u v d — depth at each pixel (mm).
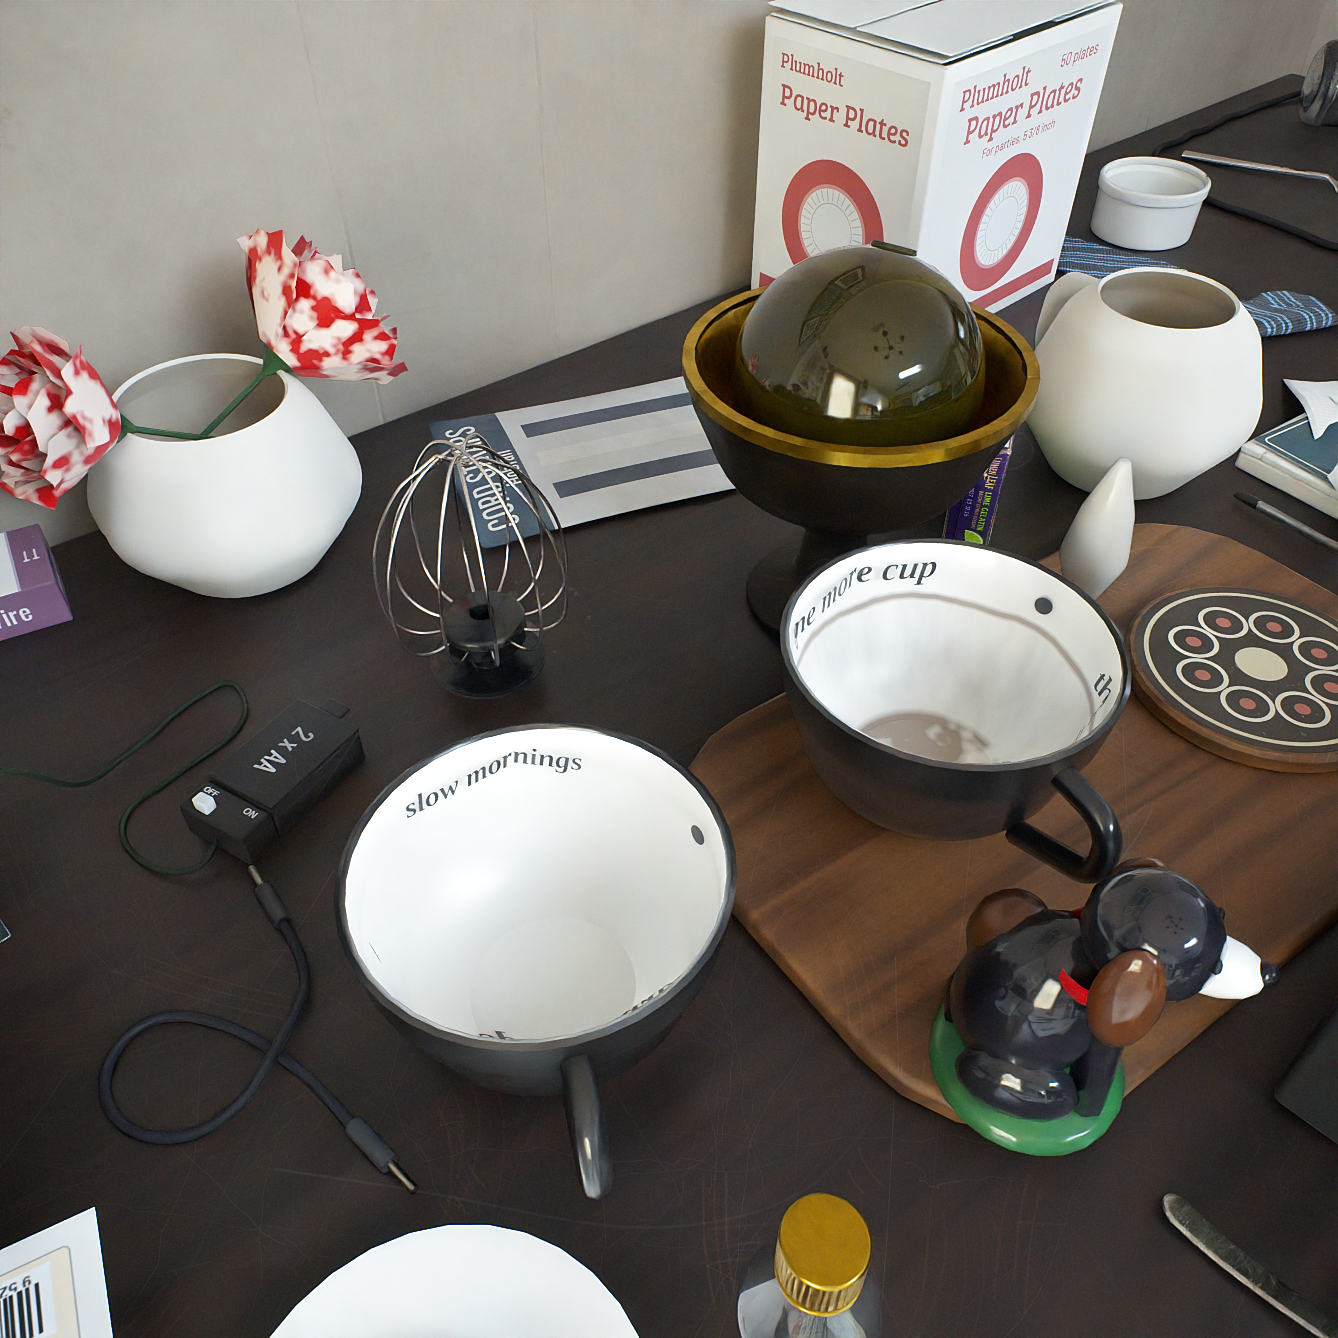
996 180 823
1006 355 583
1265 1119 446
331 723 564
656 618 654
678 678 619
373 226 744
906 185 783
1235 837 526
